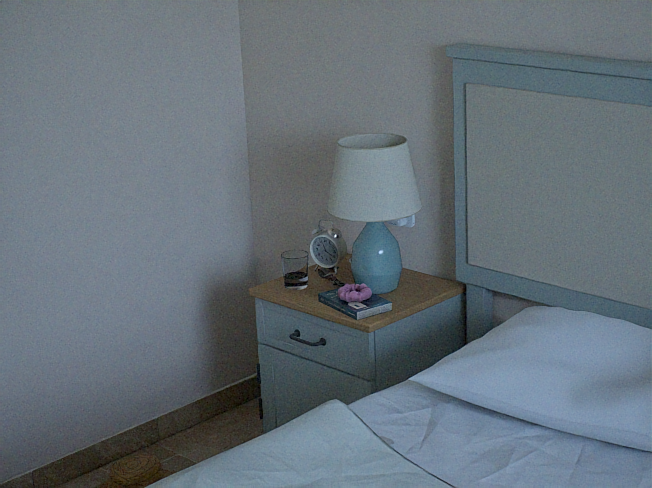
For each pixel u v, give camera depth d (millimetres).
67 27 3436
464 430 2628
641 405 2455
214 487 2332
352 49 3560
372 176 3250
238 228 4018
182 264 3880
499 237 3260
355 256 3388
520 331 2771
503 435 2599
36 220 3479
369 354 3233
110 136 3603
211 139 3871
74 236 3578
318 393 3418
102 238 3648
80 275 3617
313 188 3815
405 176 3286
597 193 3015
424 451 2547
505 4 3156
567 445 2545
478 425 2647
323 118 3710
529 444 2556
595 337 2766
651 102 2862
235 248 4024
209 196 3907
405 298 3366
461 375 2668
